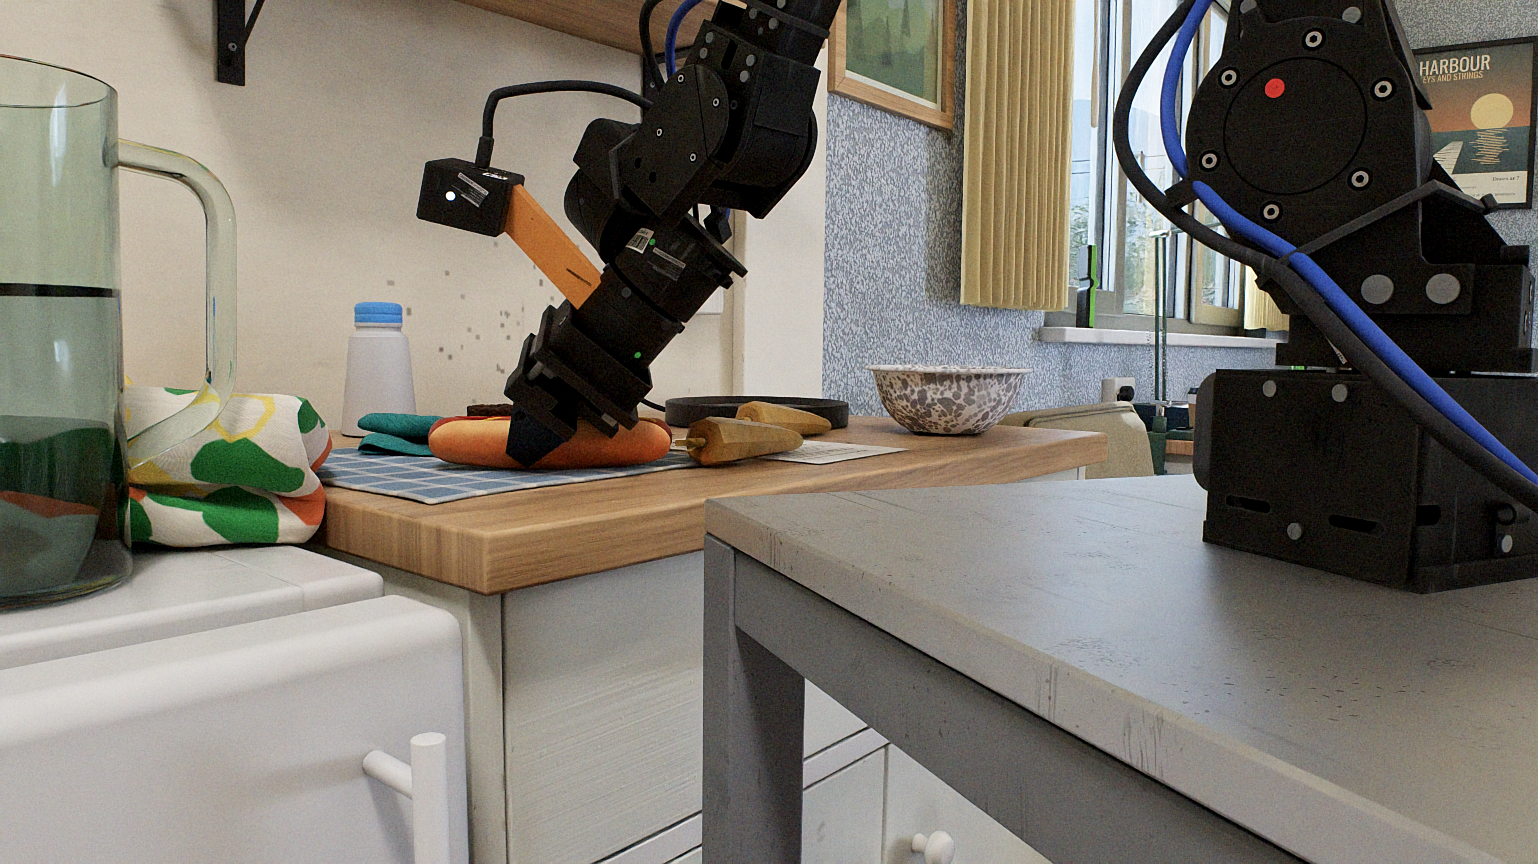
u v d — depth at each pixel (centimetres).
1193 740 19.4
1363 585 30.9
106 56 73.5
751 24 52.6
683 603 54.4
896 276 159.8
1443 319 31.6
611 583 50.3
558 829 48.6
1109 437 160.2
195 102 78.8
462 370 100.2
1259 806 17.9
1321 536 32.8
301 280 86.8
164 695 30.7
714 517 45.7
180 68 77.7
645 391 58.0
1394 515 30.3
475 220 54.9
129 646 33.2
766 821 45.7
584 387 56.1
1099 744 21.9
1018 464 80.6
